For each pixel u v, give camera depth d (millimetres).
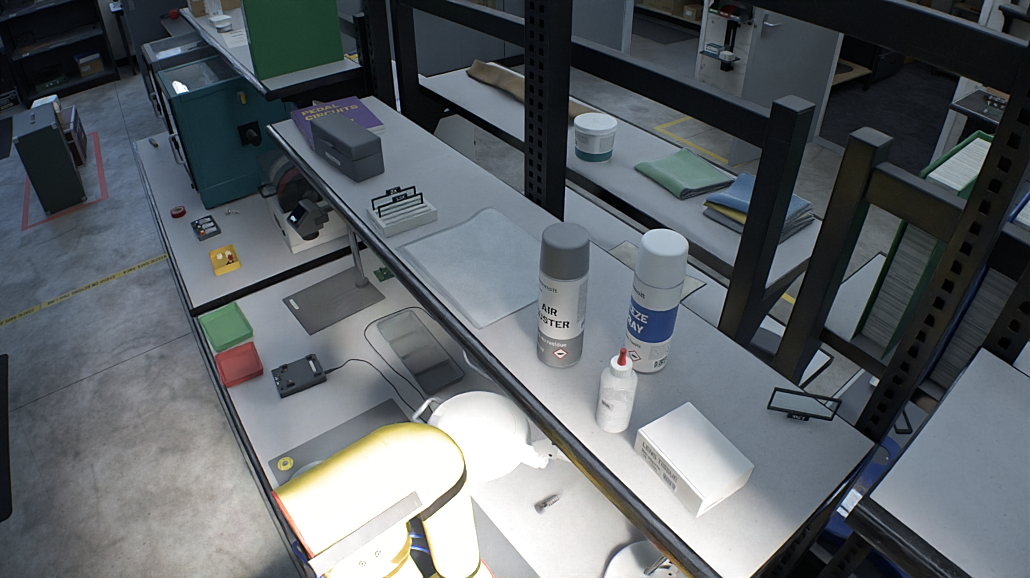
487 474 968
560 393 815
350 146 1222
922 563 392
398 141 1436
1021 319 526
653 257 725
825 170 4088
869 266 1015
